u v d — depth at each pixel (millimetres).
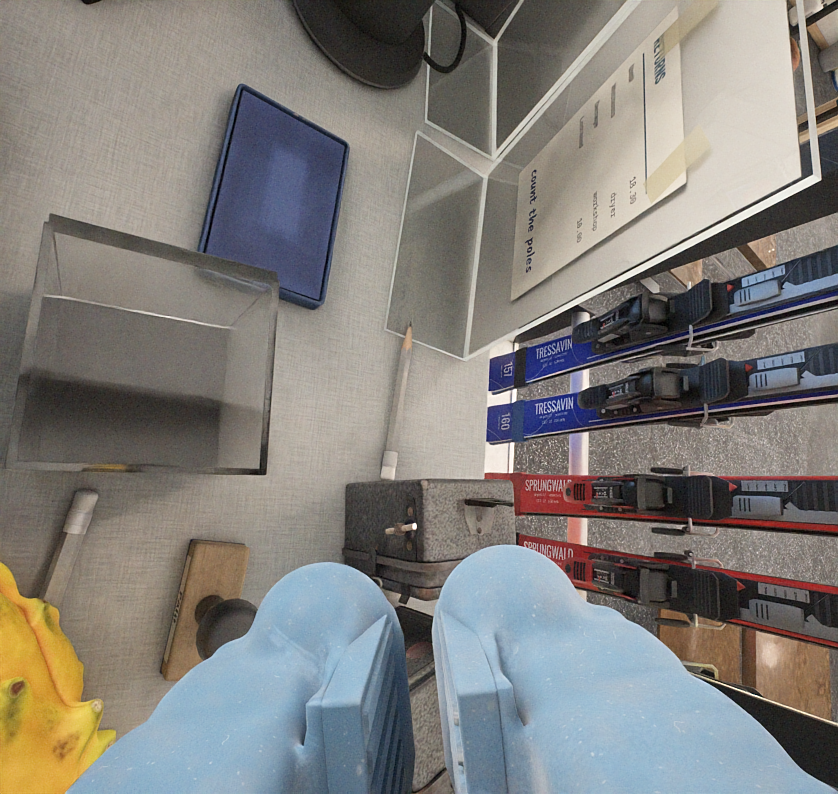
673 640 1624
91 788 55
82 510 198
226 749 59
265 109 267
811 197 624
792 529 647
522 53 360
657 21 225
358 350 294
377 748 68
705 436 2289
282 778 59
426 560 207
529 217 293
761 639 1390
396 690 90
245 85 261
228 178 250
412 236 331
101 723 199
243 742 61
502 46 392
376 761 69
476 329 332
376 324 304
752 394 690
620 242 215
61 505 201
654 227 198
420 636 239
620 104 234
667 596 712
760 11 173
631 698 61
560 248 255
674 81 203
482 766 63
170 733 64
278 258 260
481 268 347
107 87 232
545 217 276
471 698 64
